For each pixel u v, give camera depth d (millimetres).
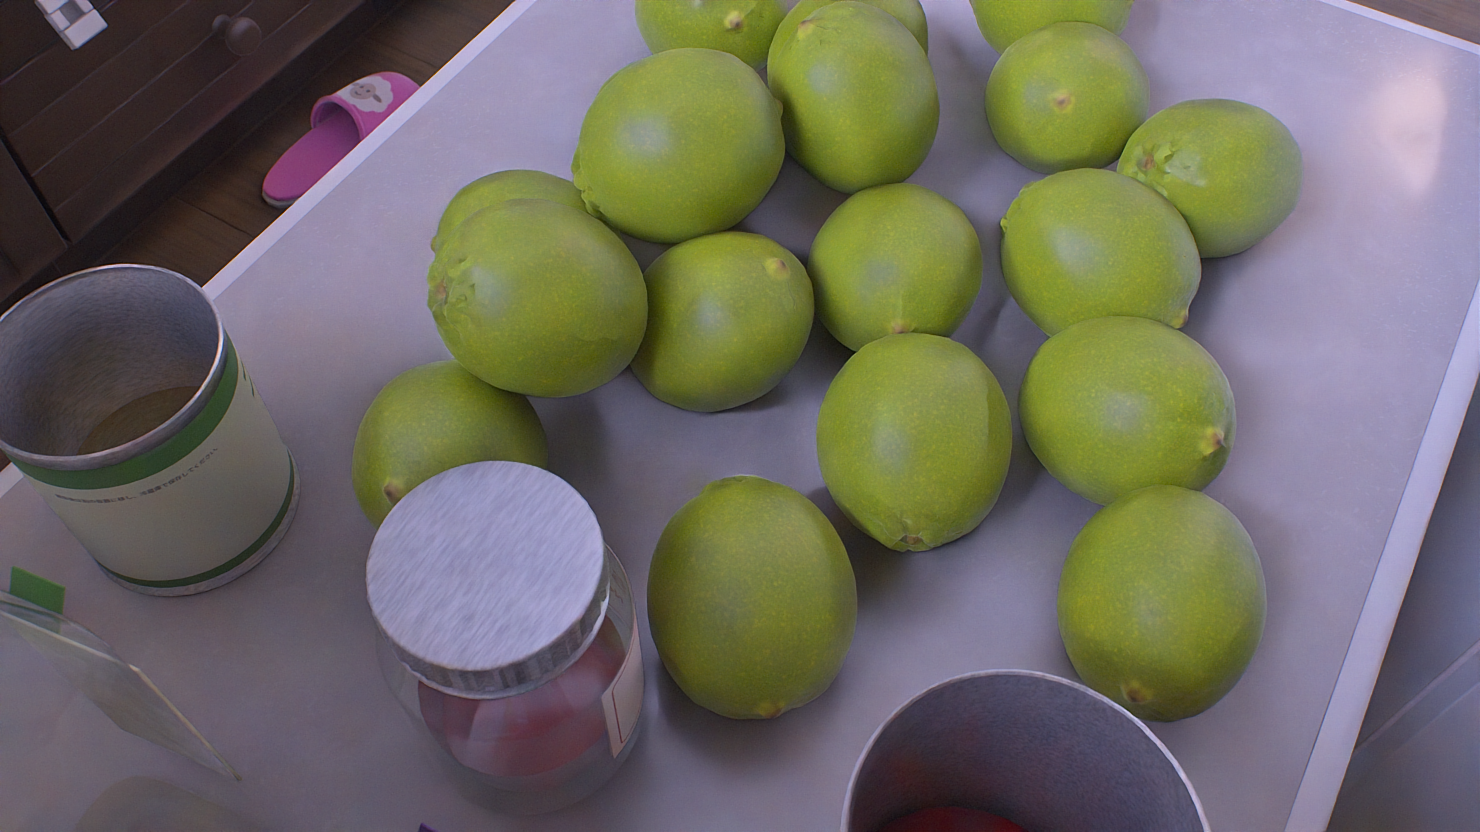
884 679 398
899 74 433
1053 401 405
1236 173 446
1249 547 365
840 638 363
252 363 465
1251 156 447
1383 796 605
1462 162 528
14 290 1233
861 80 427
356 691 394
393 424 374
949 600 413
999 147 531
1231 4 584
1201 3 584
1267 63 561
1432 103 548
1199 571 352
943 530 391
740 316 401
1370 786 602
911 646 404
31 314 379
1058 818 332
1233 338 475
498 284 365
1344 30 574
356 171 520
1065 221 433
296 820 372
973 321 479
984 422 389
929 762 321
